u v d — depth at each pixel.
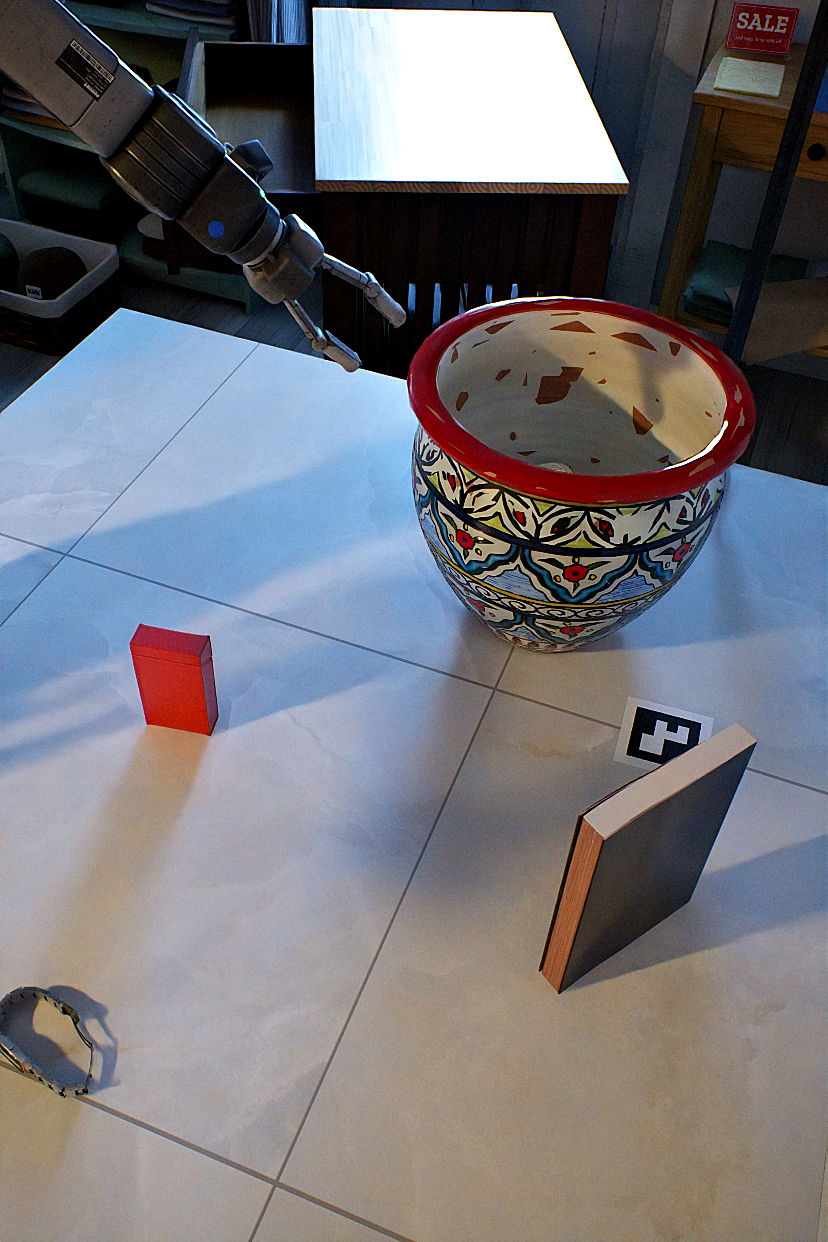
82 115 0.660
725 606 1.149
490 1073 0.801
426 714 1.031
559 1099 0.790
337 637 1.095
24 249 3.194
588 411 1.120
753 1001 0.848
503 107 1.972
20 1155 0.750
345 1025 0.821
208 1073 0.792
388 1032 0.819
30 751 0.983
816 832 0.958
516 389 1.103
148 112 0.679
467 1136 0.770
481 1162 0.758
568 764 0.998
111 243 3.202
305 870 0.910
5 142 3.116
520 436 1.137
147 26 2.659
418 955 0.862
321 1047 0.809
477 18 2.290
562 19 2.798
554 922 0.806
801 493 1.286
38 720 1.007
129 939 0.862
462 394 1.067
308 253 0.770
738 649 1.107
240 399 1.369
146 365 1.412
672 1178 0.757
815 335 2.620
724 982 0.858
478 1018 0.829
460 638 1.101
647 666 1.085
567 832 0.947
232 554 1.173
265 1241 0.719
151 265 3.144
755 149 2.383
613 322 1.039
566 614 0.968
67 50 0.639
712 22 2.609
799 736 1.032
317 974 0.848
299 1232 0.724
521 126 1.917
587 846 0.716
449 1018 0.828
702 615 1.138
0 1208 0.727
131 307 3.191
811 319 2.619
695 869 0.858
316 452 1.302
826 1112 0.792
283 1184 0.743
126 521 1.202
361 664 1.071
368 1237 0.723
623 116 2.892
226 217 0.724
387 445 1.317
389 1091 0.789
